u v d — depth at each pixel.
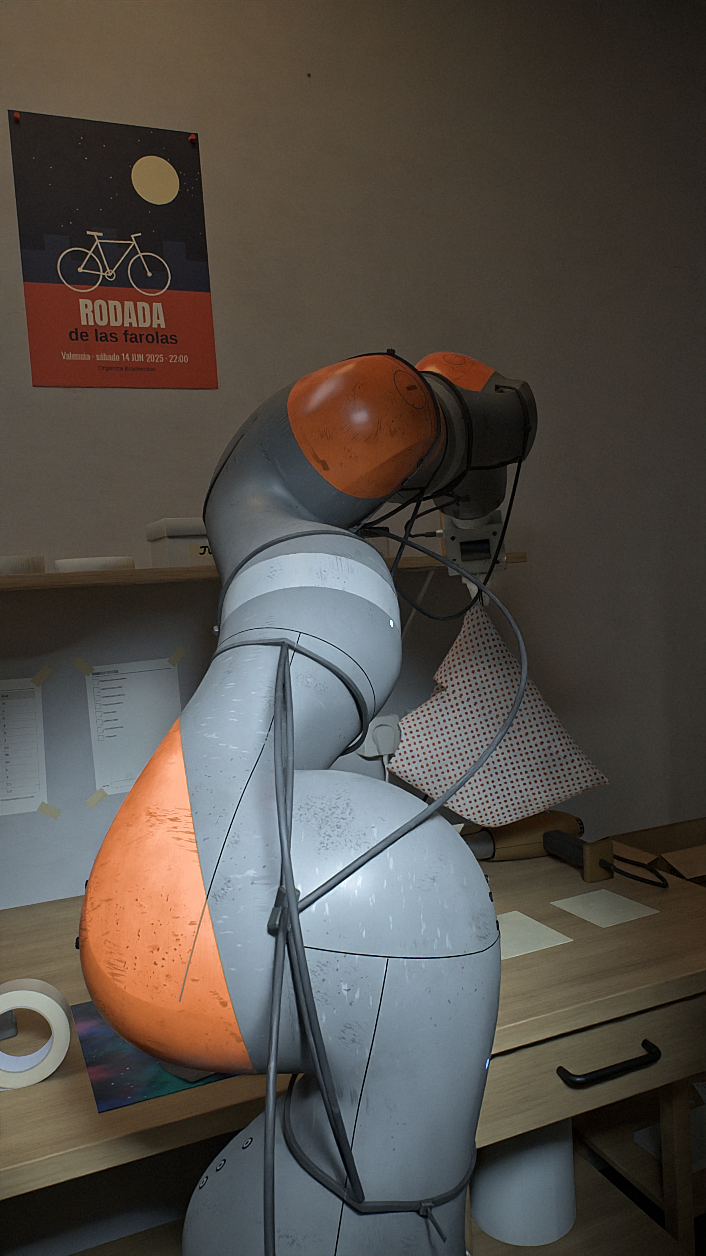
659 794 1.924
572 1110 1.028
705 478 1.956
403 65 1.657
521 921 1.237
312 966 0.460
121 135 1.462
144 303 1.481
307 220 1.590
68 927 1.315
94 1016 1.027
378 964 0.465
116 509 1.471
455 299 1.708
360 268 1.631
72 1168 0.784
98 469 1.459
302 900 0.460
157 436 1.495
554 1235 1.405
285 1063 0.485
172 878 0.486
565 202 1.801
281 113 1.568
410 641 1.685
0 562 1.200
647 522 1.897
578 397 1.823
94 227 1.448
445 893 0.487
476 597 1.019
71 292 1.436
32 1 1.407
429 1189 0.487
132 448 1.480
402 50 1.656
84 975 0.508
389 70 1.646
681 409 1.927
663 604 1.918
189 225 1.508
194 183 1.510
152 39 1.480
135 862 0.503
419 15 1.668
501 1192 1.406
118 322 1.466
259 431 0.768
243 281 1.547
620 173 1.853
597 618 1.851
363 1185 0.479
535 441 1.784
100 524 1.462
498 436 1.032
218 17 1.522
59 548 1.438
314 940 0.461
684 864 1.556
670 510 1.920
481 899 0.509
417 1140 0.481
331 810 0.499
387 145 1.647
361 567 0.654
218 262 1.530
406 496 0.949
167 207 1.493
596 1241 1.402
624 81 1.852
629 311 1.868
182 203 1.502
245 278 1.548
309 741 0.605
